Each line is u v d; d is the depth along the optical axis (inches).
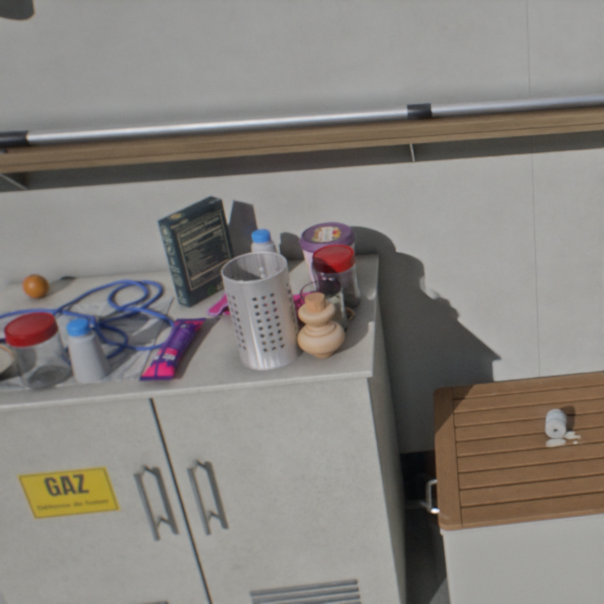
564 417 80.26
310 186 79.45
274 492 72.35
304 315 66.66
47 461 68.26
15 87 72.39
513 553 74.36
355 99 76.24
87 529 71.81
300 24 72.77
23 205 77.09
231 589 76.76
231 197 79.04
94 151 69.63
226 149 70.84
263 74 74.31
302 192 79.63
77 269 80.49
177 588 75.96
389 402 87.02
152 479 70.26
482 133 72.80
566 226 84.44
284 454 70.67
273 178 78.68
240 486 71.64
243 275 68.38
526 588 76.49
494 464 77.53
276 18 72.32
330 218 81.14
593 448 78.95
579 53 76.72
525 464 77.52
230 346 70.65
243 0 71.36
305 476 71.96
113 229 79.12
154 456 69.25
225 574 75.87
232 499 72.16
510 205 82.71
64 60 71.86
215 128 73.50
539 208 83.21
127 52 72.16
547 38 75.77
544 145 80.31
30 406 65.16
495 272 85.86
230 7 71.49
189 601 76.83
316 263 72.32
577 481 75.46
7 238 78.32
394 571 78.10
